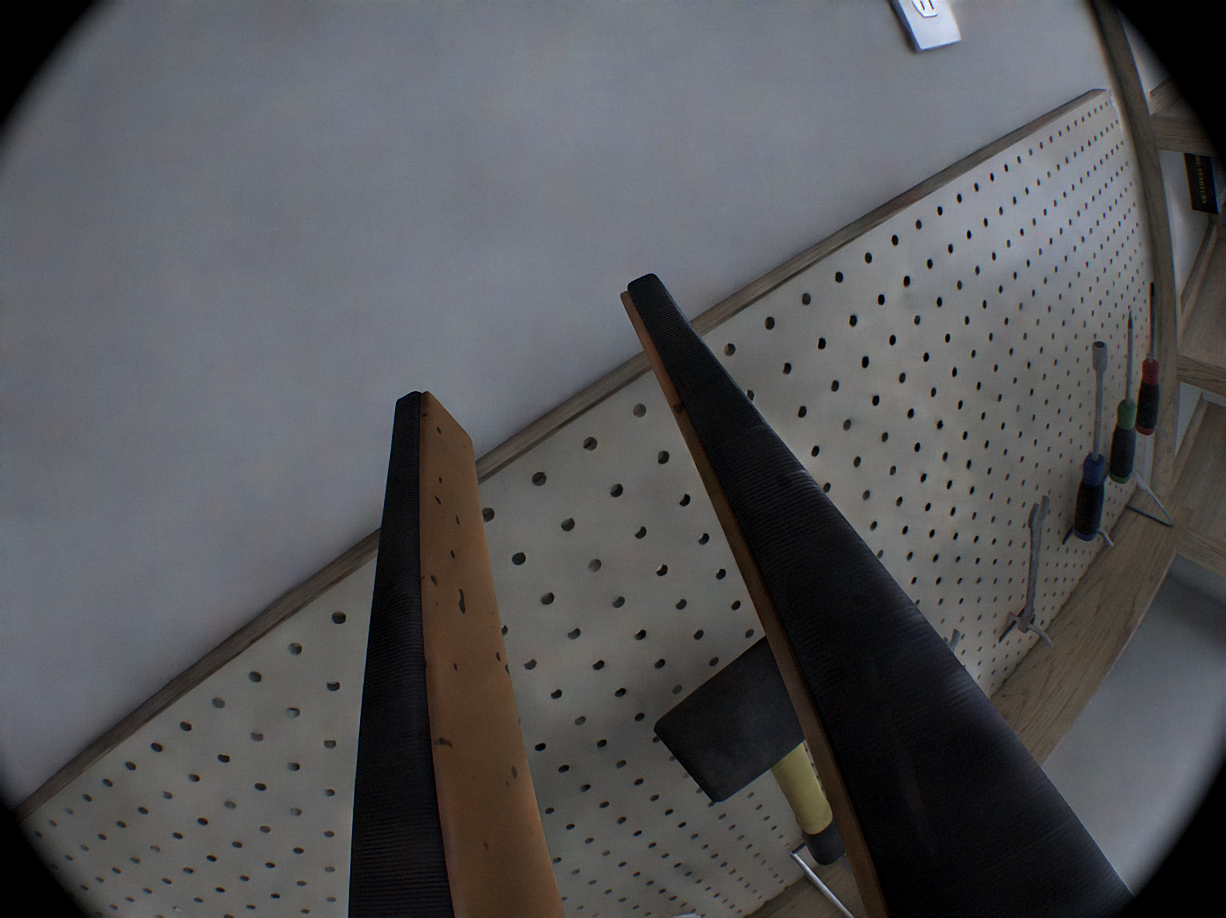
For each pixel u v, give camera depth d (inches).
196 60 6.46
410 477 2.43
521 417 10.70
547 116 9.23
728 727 10.48
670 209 10.64
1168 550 20.89
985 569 17.55
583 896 14.31
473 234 9.41
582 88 9.28
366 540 9.94
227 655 8.87
